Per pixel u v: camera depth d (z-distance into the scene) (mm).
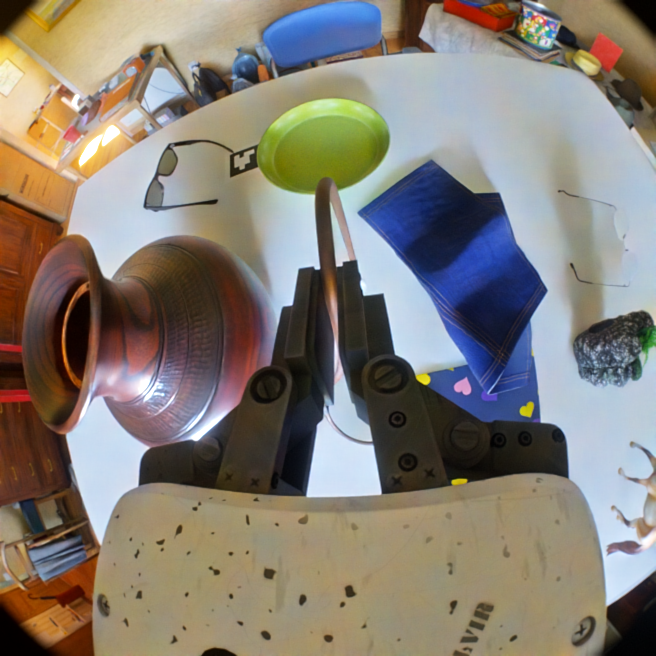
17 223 1319
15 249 1318
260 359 214
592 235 292
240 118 433
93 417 415
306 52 722
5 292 1216
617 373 191
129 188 470
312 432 76
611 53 440
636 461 225
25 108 1280
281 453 53
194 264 205
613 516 217
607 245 284
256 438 54
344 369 70
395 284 342
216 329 193
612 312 273
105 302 120
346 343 65
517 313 302
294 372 70
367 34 662
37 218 1548
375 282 347
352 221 362
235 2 972
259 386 64
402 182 350
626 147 279
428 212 340
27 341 130
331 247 86
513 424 51
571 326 288
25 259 1435
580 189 301
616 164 285
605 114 293
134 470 382
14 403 1194
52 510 1354
